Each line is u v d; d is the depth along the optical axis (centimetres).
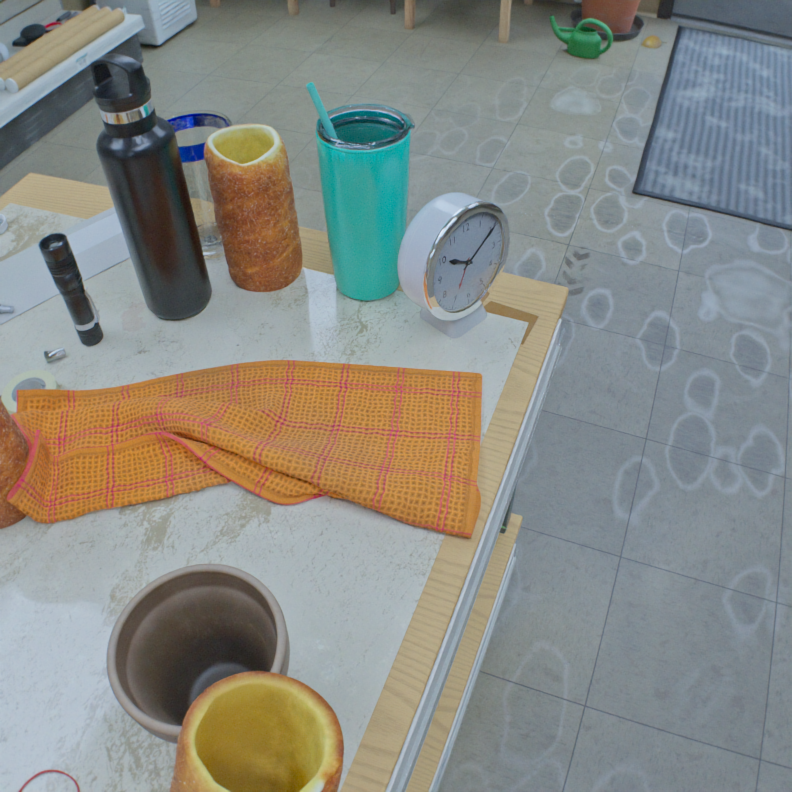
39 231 89.9
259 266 78.3
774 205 216.2
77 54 250.0
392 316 78.4
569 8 320.6
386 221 72.3
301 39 297.8
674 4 313.3
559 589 136.0
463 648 102.1
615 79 272.0
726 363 173.5
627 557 140.1
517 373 73.0
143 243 70.0
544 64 279.9
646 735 117.9
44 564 59.3
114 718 51.0
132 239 70.1
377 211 71.0
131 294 81.4
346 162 67.0
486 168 229.3
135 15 272.7
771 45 298.1
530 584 136.8
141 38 294.9
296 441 66.4
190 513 62.6
